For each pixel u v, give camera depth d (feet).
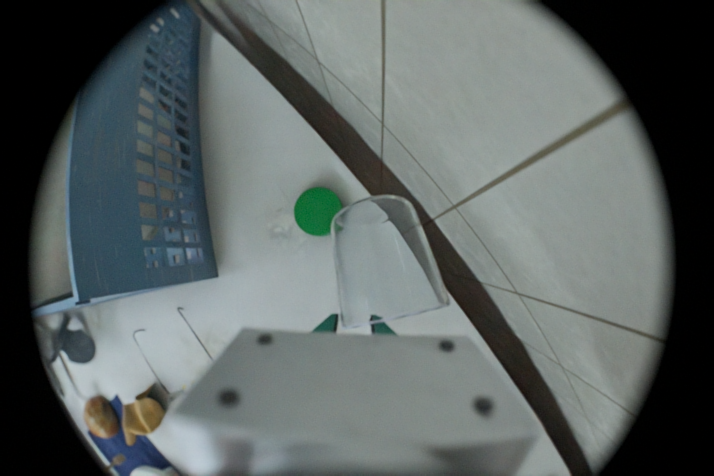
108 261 0.605
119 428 1.372
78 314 1.350
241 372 0.262
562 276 0.529
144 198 0.791
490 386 0.248
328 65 0.862
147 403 1.161
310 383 0.255
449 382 0.259
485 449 0.184
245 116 1.148
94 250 0.559
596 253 0.370
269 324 1.188
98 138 0.570
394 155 1.063
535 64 0.242
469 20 0.267
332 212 1.060
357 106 0.977
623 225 0.276
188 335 1.240
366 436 0.190
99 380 1.364
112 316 1.302
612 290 0.374
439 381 0.261
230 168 1.168
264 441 0.182
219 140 1.167
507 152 0.435
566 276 0.512
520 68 0.268
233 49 1.138
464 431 0.191
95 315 1.324
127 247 0.686
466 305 2.169
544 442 1.083
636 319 0.334
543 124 0.308
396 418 0.210
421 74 0.476
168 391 1.284
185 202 1.186
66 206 0.478
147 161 0.812
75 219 0.499
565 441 1.668
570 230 0.408
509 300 1.021
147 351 1.283
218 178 1.177
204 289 1.215
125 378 1.323
